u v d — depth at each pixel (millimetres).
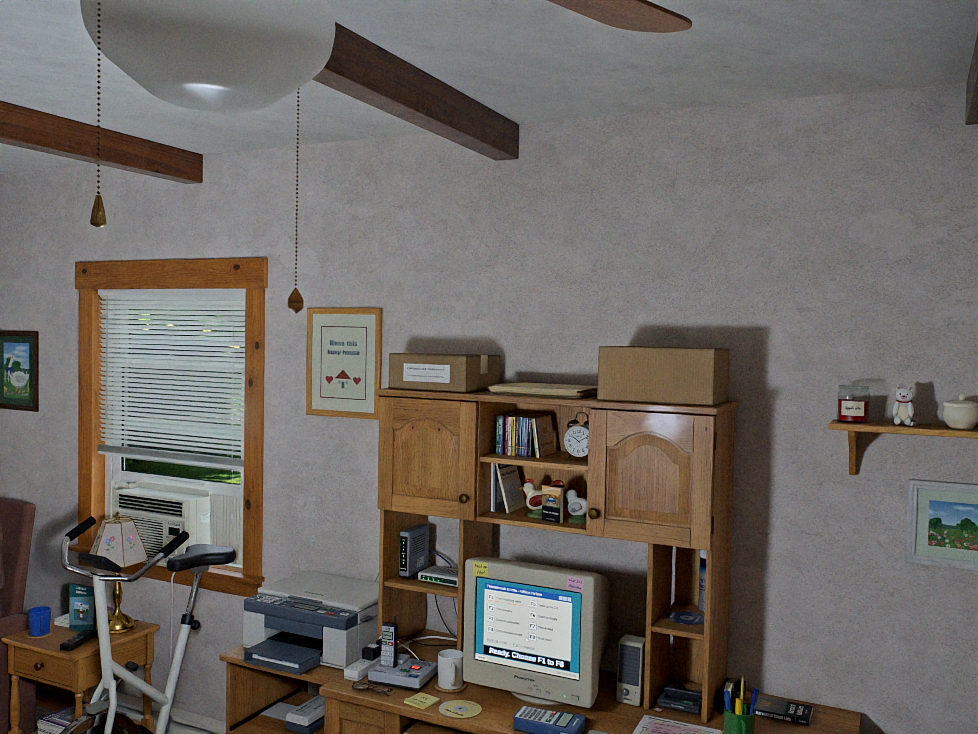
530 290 3015
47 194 4076
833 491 2601
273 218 3497
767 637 2696
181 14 673
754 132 2674
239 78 727
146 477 3929
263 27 697
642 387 2531
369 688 2645
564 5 1145
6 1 1971
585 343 2932
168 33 685
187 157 3572
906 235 2498
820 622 2627
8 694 3526
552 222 2973
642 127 2827
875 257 2535
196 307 3719
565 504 2948
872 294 2541
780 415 2662
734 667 2742
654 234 2819
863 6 1894
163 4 669
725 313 2727
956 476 2458
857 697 2587
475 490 2757
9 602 3717
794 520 2652
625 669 2587
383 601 2941
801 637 2652
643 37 2119
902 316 2508
